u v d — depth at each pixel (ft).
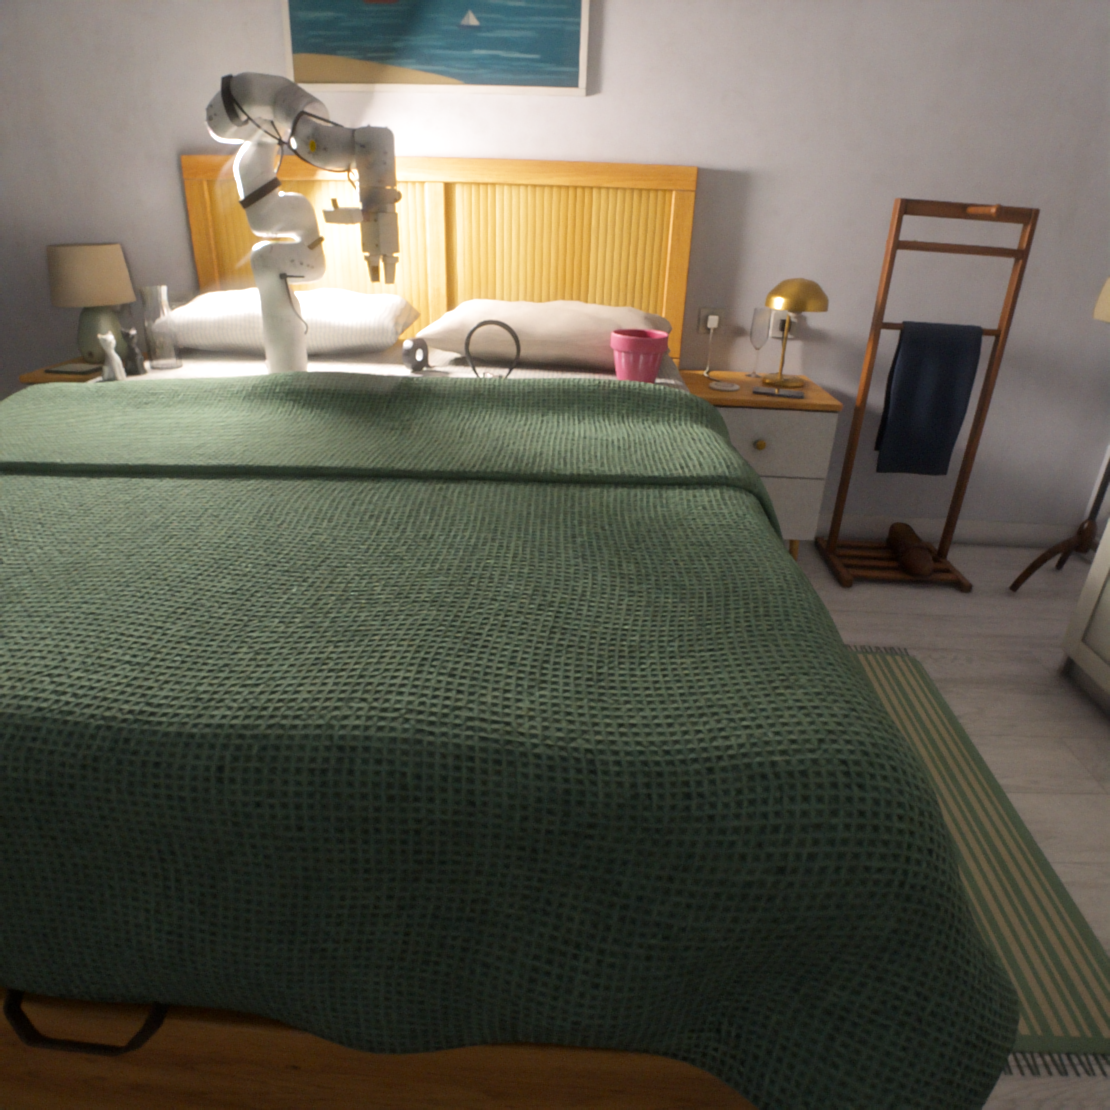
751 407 6.918
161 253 7.692
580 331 6.141
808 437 6.978
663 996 1.921
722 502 3.507
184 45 6.820
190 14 6.701
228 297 6.466
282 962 2.016
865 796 1.792
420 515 3.270
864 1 6.502
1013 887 4.178
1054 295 7.583
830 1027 1.854
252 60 6.872
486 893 1.946
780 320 7.746
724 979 1.950
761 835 1.774
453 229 7.402
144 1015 2.330
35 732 1.883
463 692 2.087
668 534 3.167
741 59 6.760
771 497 7.259
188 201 7.278
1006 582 7.920
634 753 1.892
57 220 7.558
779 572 2.863
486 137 7.133
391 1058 2.348
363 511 3.291
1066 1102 3.097
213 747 1.868
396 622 2.434
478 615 2.495
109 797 1.851
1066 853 4.445
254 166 5.115
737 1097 2.394
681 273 7.461
